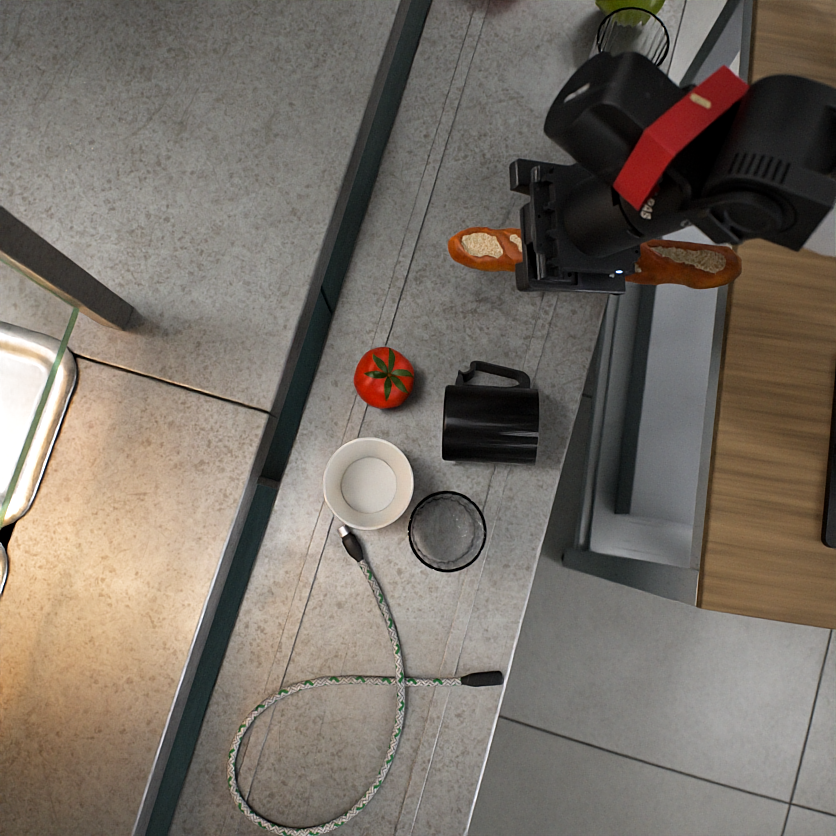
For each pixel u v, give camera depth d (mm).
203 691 819
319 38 740
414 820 687
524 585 718
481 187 775
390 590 718
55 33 744
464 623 711
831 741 1495
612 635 1529
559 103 476
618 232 522
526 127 784
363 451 705
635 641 1527
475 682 694
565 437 738
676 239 1384
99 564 670
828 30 873
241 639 713
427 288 761
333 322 756
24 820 639
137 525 675
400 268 761
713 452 811
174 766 783
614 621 1533
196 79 735
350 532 717
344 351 752
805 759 1491
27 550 672
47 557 671
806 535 790
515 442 669
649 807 1481
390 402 708
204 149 725
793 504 795
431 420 741
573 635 1529
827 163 408
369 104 737
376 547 724
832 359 817
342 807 691
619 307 1470
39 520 676
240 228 713
